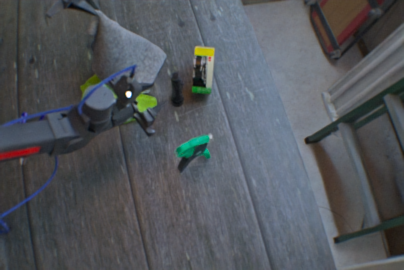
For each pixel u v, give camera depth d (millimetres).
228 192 850
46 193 841
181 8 1038
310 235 814
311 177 1638
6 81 950
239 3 1049
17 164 866
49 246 796
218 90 943
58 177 856
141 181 857
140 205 837
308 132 1716
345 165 1659
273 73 1827
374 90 1457
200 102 930
